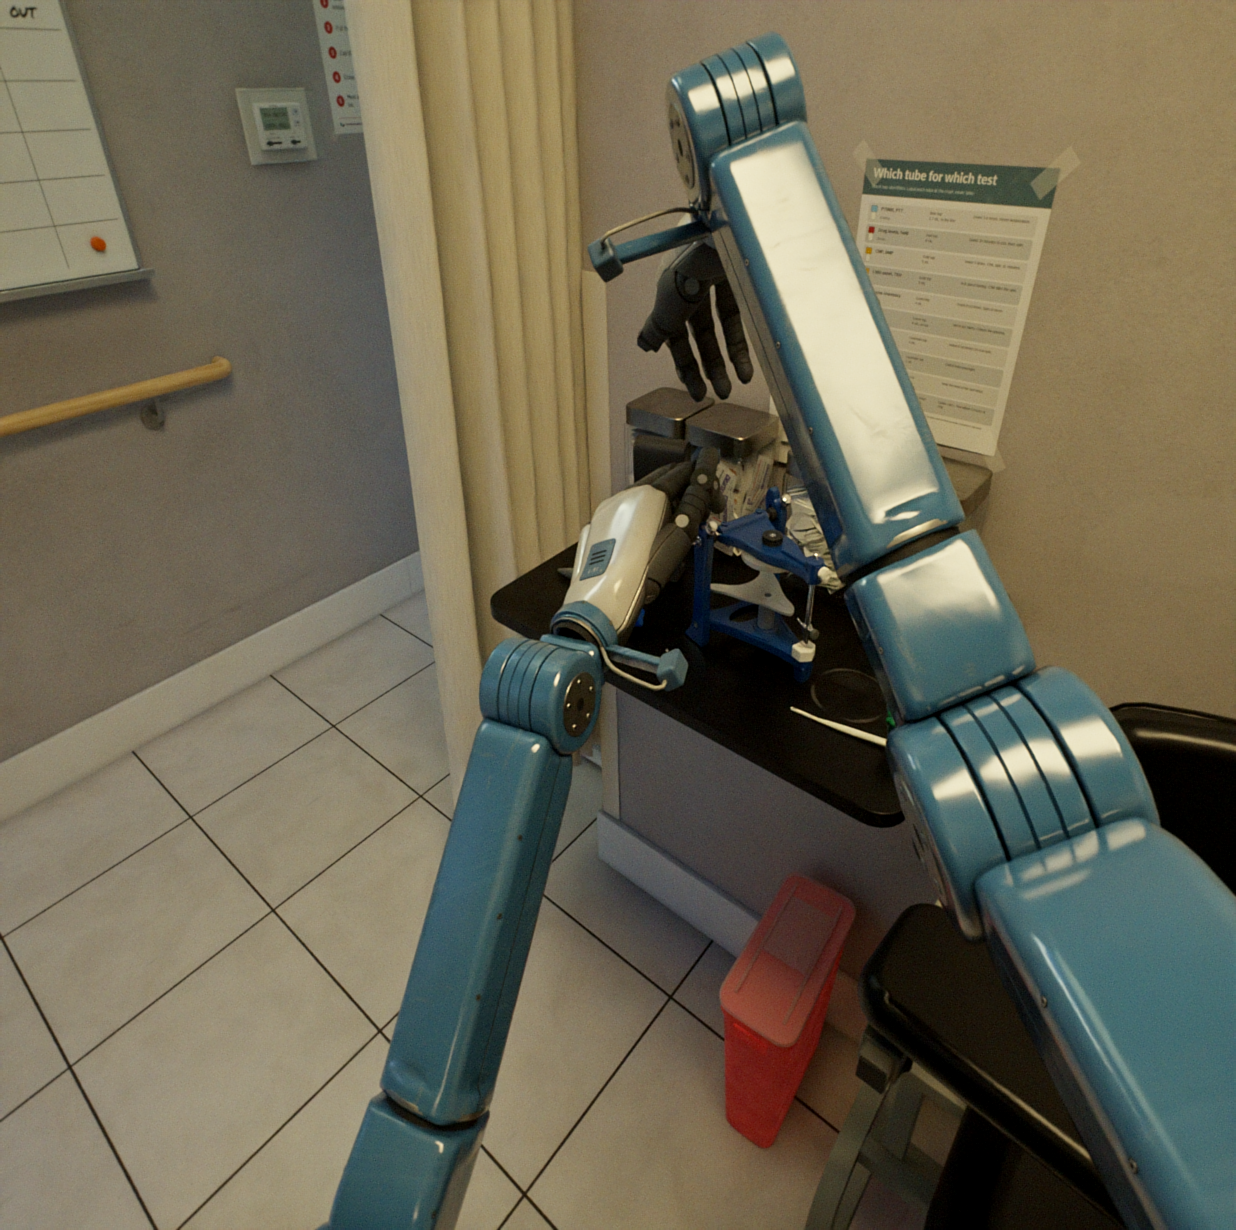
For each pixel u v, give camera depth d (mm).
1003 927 335
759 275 475
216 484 2191
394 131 994
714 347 803
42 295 1696
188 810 2023
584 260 1227
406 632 2675
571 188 1203
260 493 2301
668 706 868
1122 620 908
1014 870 358
